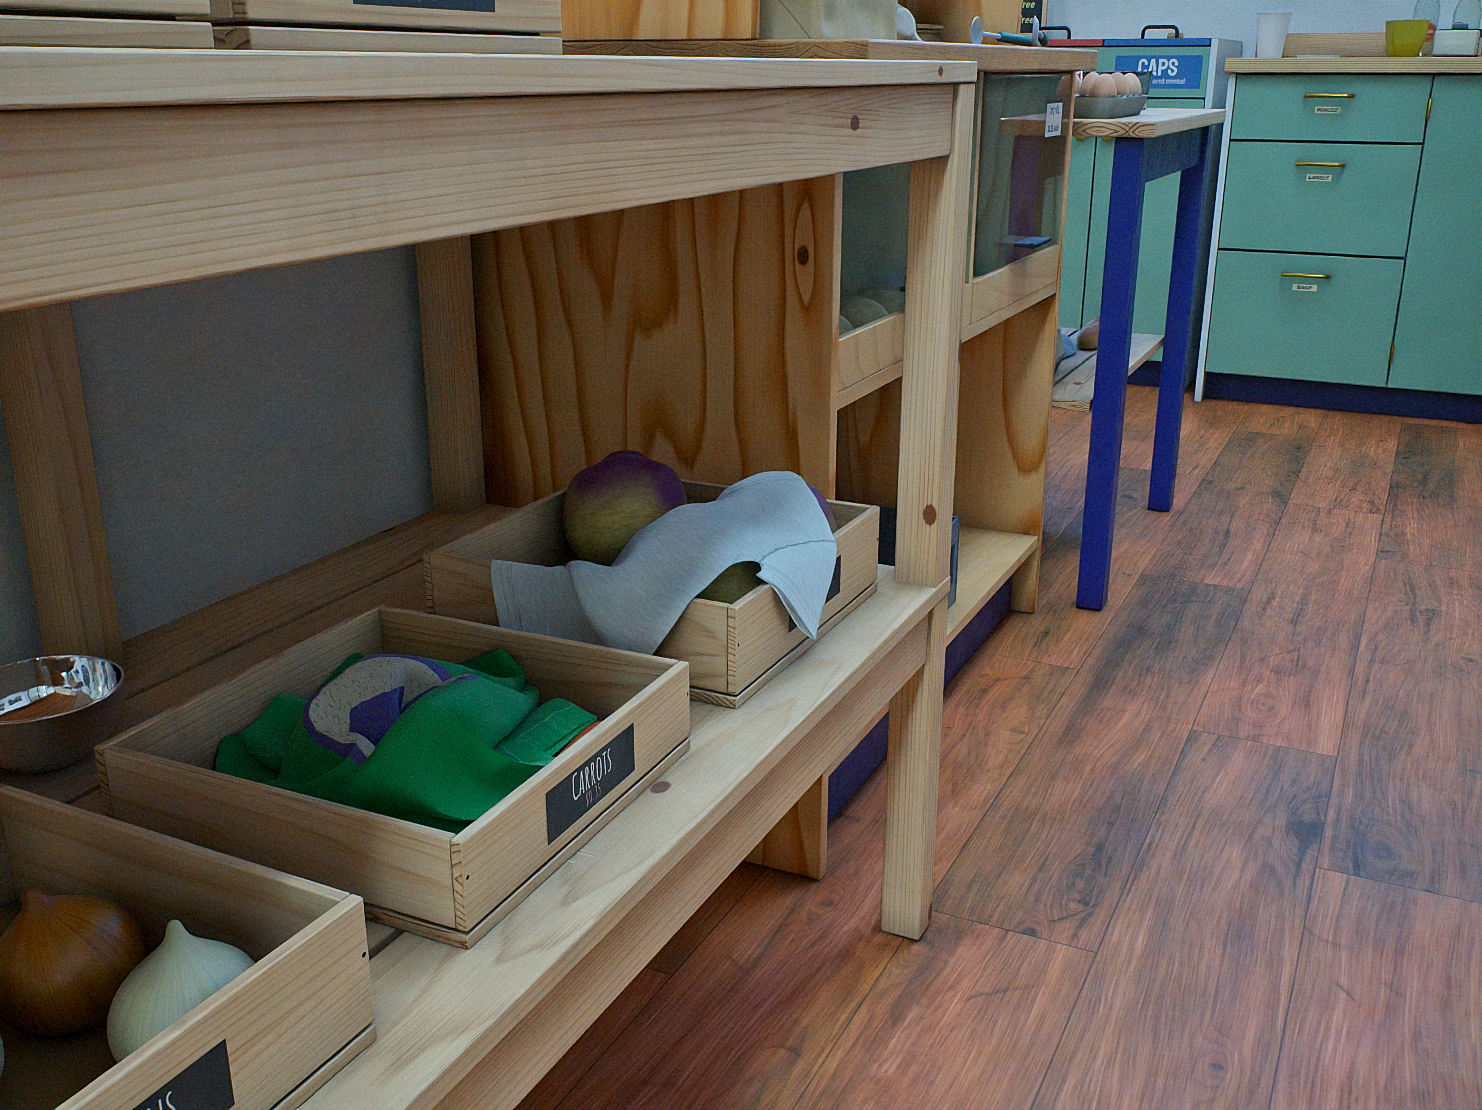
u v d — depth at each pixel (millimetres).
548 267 1534
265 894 728
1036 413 2300
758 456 1489
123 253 478
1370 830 1726
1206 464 3322
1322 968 1461
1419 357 3672
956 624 1987
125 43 493
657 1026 1373
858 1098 1277
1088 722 2011
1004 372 2304
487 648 1091
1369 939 1510
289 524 1440
